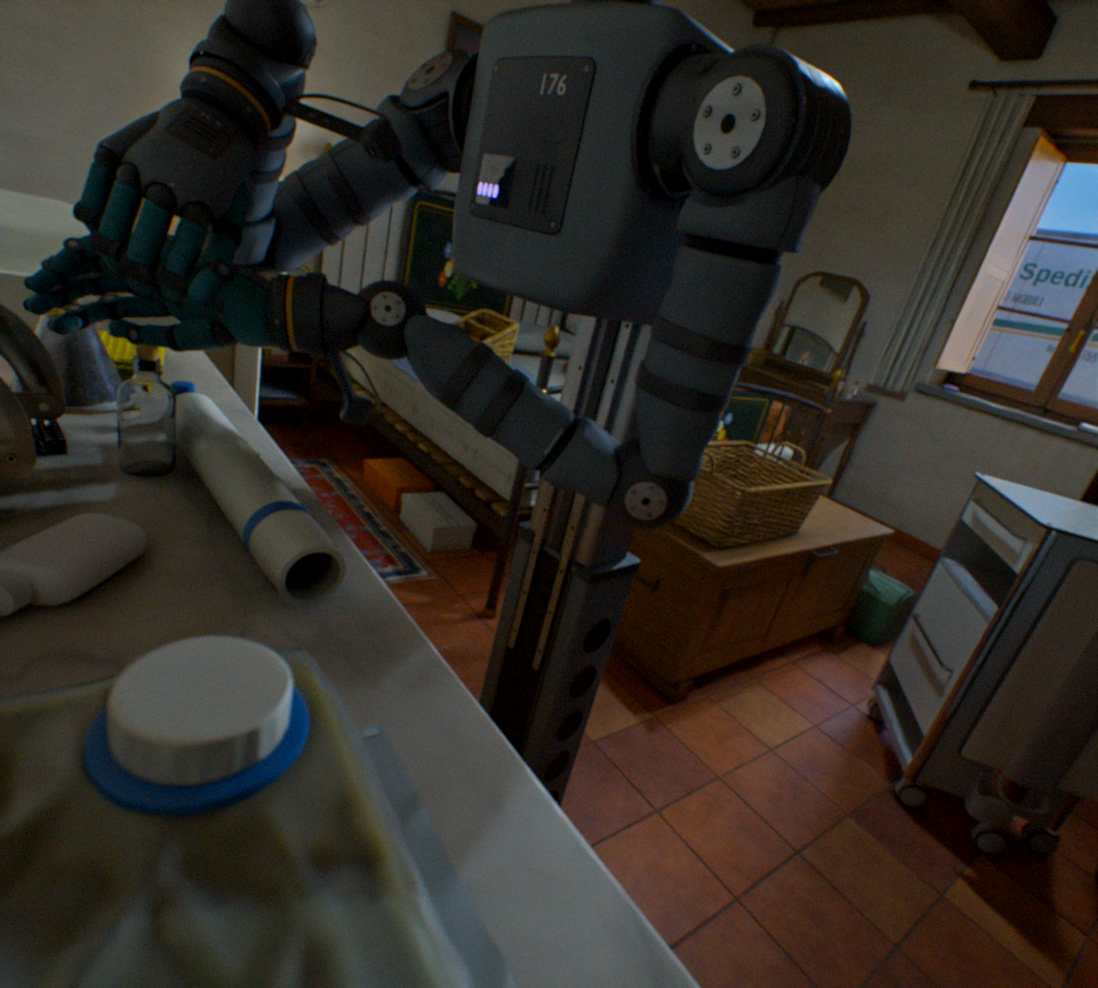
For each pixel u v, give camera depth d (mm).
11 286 890
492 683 910
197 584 400
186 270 426
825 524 2322
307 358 3206
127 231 415
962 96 3556
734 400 2478
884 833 1669
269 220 630
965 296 3438
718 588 1844
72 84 2486
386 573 2259
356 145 647
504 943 242
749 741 1886
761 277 445
